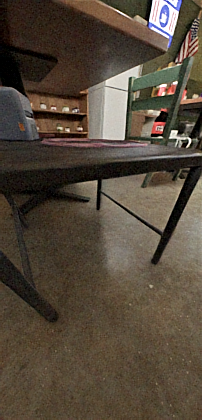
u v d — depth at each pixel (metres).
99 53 0.380
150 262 0.460
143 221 0.425
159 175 1.438
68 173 0.113
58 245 0.514
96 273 0.417
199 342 0.286
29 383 0.232
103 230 0.601
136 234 0.585
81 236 0.562
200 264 0.459
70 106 2.144
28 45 0.356
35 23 0.282
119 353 0.268
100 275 0.412
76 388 0.229
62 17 0.264
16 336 0.284
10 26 0.293
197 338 0.291
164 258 0.477
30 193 0.889
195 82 3.058
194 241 0.558
